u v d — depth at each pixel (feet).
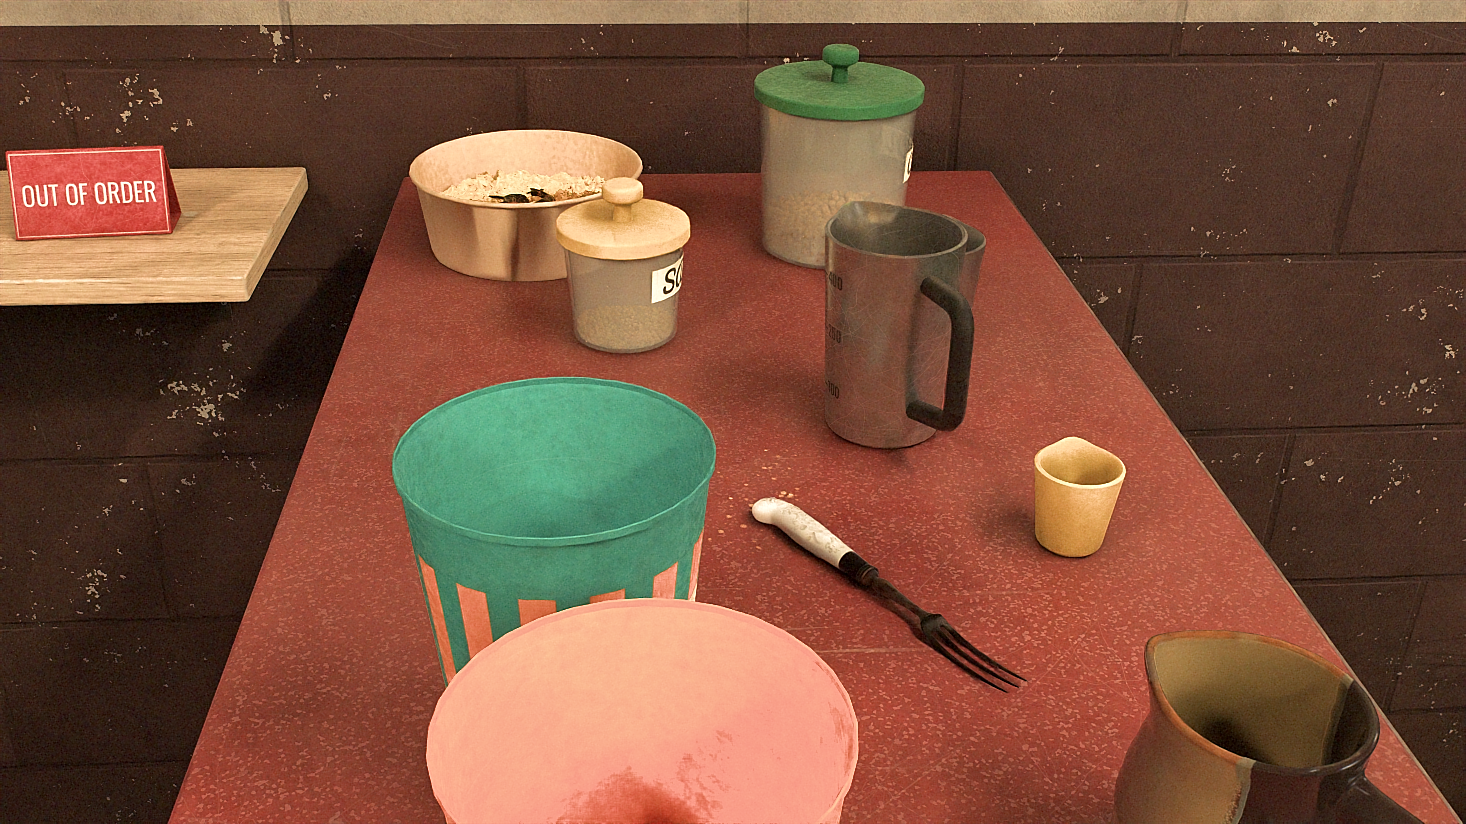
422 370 3.138
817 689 1.441
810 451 2.852
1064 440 2.571
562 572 1.657
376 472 2.755
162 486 4.815
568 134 3.946
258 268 3.716
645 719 1.578
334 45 4.157
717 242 3.829
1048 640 2.324
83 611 5.032
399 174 4.359
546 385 1.974
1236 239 4.686
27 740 5.286
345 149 4.308
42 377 4.589
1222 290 4.773
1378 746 2.112
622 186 3.121
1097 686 2.223
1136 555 2.545
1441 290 4.838
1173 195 4.593
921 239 2.875
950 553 2.541
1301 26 4.357
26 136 4.214
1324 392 4.998
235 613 5.086
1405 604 5.490
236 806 1.967
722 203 4.093
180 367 4.610
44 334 4.519
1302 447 5.102
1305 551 5.329
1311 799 1.588
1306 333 4.878
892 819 1.966
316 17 4.115
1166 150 4.517
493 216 3.468
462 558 1.673
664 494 1.977
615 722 1.574
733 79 4.298
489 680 1.451
